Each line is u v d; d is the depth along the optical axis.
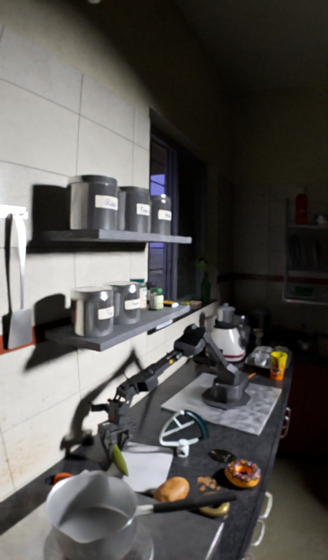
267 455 0.853
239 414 1.103
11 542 0.431
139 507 0.449
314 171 2.126
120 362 1.097
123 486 0.497
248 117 2.307
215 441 0.948
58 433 0.814
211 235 2.119
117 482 0.505
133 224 0.830
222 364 1.174
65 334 0.739
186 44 1.449
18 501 0.626
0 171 0.602
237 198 2.433
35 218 0.709
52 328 0.788
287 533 1.238
